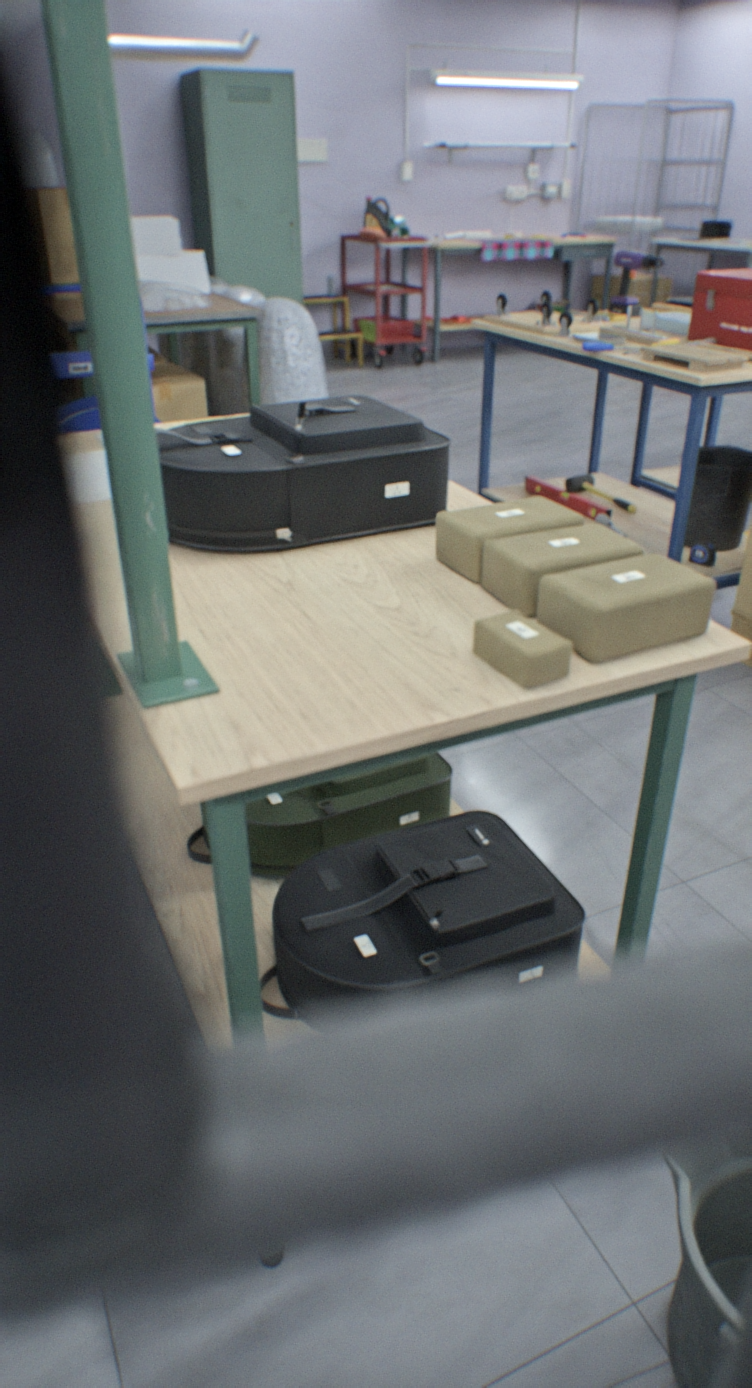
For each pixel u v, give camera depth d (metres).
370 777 1.540
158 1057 0.126
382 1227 0.154
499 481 4.268
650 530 3.041
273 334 4.109
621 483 3.496
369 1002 1.185
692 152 7.246
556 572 1.055
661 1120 0.160
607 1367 1.112
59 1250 0.132
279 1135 0.148
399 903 1.305
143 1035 0.122
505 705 0.900
